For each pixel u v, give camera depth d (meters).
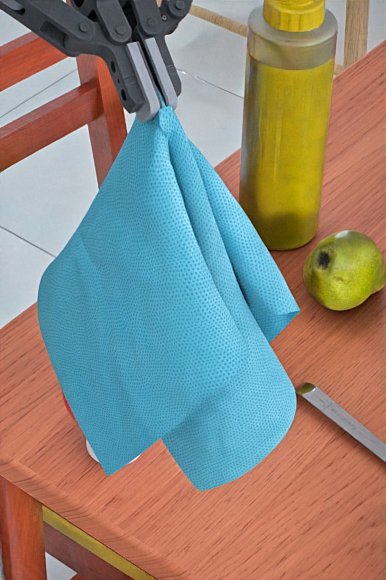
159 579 1.034
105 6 0.711
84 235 0.797
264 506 1.057
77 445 1.100
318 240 1.293
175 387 0.763
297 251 1.281
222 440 0.818
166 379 0.765
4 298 2.347
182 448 0.837
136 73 0.711
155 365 0.766
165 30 0.724
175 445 0.839
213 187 0.746
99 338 0.799
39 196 2.555
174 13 0.723
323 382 1.157
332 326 1.207
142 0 0.719
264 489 1.070
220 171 1.369
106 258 0.773
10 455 1.090
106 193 0.769
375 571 1.012
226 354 0.742
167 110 0.712
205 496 1.064
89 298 0.799
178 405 0.768
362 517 1.050
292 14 1.125
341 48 2.955
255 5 3.082
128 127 2.721
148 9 0.719
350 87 1.485
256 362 0.792
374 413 1.131
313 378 1.160
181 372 0.754
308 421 1.123
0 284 2.373
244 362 0.746
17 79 1.534
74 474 1.077
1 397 1.137
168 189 0.723
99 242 0.778
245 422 0.809
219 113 2.763
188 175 0.726
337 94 1.474
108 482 1.072
